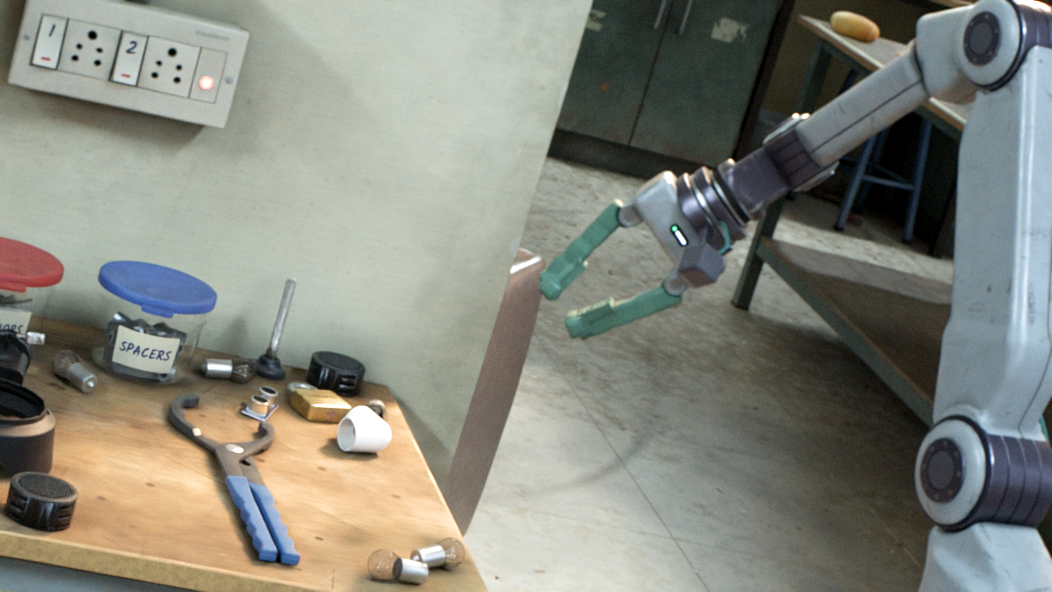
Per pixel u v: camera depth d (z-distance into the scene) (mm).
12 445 1677
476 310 2091
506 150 2028
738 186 1765
